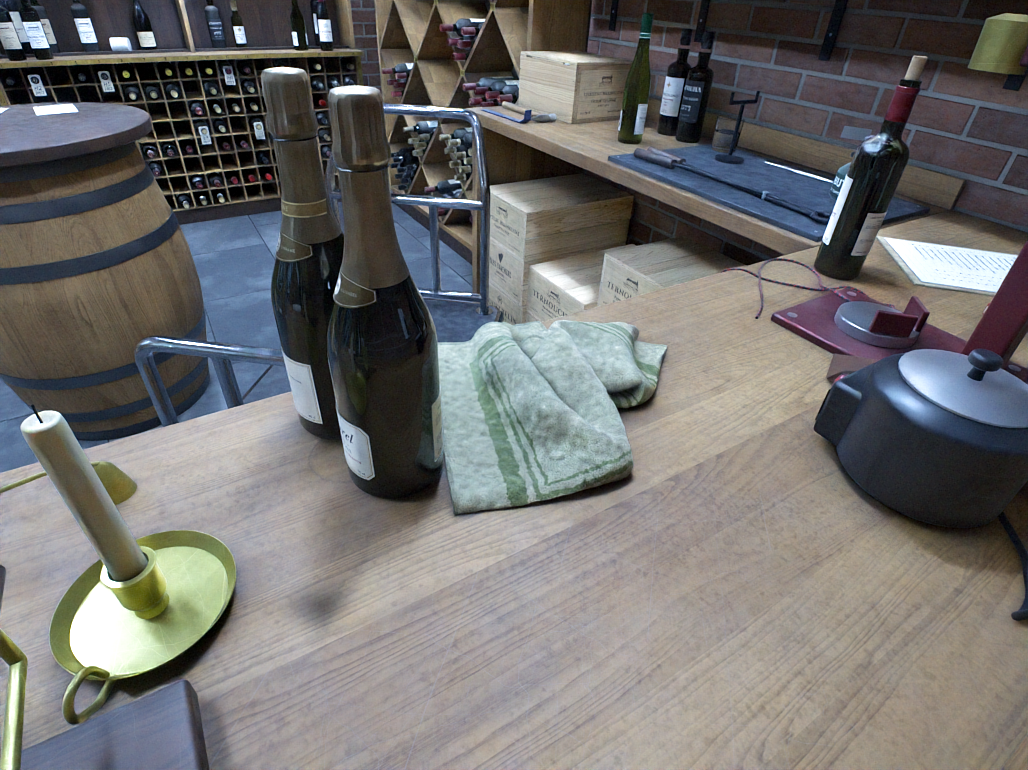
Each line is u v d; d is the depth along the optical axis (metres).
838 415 0.542
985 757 0.337
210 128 3.214
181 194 3.300
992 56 0.550
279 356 1.032
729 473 0.536
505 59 2.526
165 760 0.299
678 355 0.706
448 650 0.382
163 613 0.389
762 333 0.762
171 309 1.719
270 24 3.244
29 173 1.344
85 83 2.786
